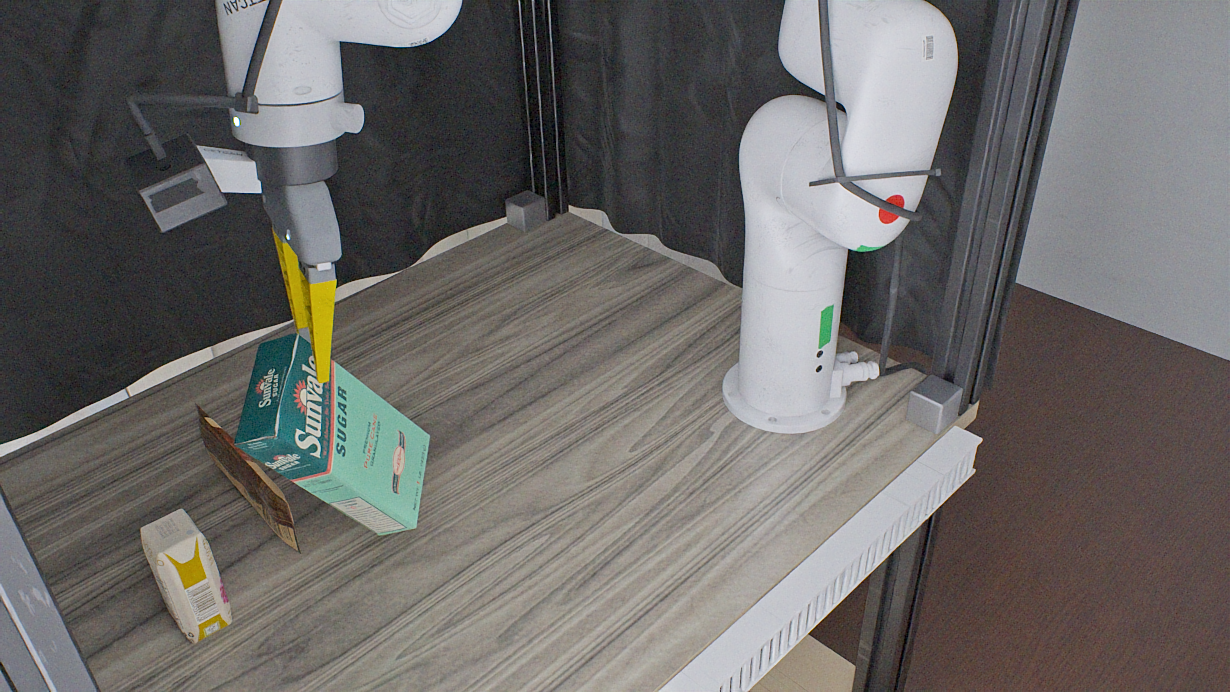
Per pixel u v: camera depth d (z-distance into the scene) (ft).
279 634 2.739
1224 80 6.798
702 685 2.587
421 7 2.150
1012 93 2.804
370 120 3.894
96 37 3.149
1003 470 6.664
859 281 3.705
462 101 4.246
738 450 3.298
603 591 2.833
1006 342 7.825
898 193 2.717
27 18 2.980
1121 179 7.550
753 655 2.669
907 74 2.536
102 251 3.411
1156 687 5.299
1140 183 7.467
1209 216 7.234
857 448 3.291
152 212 2.174
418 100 4.083
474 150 4.385
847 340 3.781
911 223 3.468
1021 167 2.965
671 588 2.836
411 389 3.604
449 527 3.048
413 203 4.207
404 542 3.003
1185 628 5.599
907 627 4.084
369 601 2.824
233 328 3.875
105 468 3.301
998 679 5.364
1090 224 7.861
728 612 2.762
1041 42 2.707
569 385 3.600
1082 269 8.063
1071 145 7.699
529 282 4.168
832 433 3.355
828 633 5.634
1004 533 6.210
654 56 4.016
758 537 2.984
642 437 3.362
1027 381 7.424
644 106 4.142
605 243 4.413
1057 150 7.790
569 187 4.654
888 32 2.508
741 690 2.728
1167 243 7.518
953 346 3.337
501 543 2.990
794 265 3.065
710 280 4.146
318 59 2.196
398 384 3.629
